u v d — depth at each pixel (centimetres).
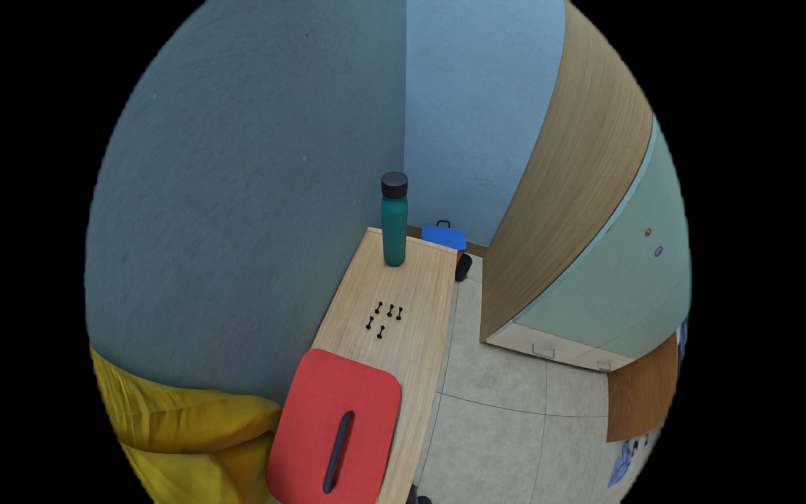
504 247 74.5
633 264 18.3
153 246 7.3
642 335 25.8
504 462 51.9
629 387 37.3
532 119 44.4
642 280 18.0
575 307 36.6
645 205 10.3
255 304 21.1
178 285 10.4
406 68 48.3
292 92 16.3
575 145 27.3
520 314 50.5
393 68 39.6
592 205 23.5
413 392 32.7
